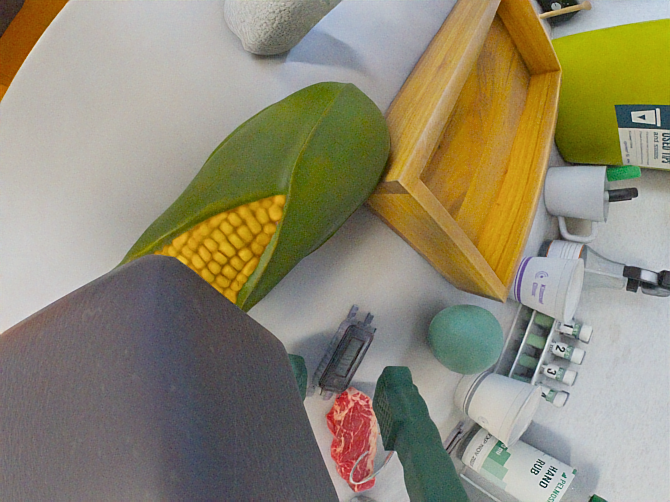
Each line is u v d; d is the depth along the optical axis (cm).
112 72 9.3
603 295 32.6
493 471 28.7
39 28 13.7
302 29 10.8
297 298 16.8
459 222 22.1
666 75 15.2
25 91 7.1
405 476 9.8
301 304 17.0
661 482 15.4
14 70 13.6
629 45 17.6
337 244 17.6
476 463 31.0
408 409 12.6
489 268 18.2
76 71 8.3
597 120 26.8
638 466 19.1
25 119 7.5
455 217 21.7
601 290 33.1
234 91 12.7
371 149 10.8
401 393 13.7
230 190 8.6
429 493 7.8
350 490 23.3
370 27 16.0
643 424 21.3
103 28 8.4
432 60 16.4
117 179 10.7
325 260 17.3
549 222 37.4
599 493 21.4
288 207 9.0
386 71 17.3
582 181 29.2
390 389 14.0
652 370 23.1
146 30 9.6
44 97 7.8
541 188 21.9
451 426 31.2
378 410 14.5
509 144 25.3
